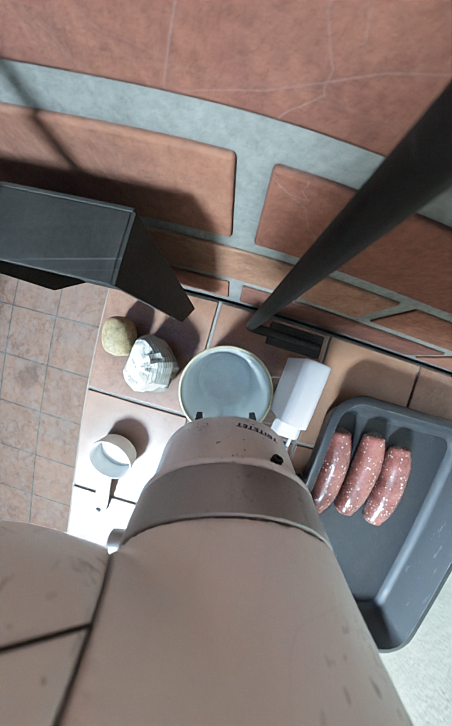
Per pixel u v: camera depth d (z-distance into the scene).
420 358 0.259
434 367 0.295
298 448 0.290
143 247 0.081
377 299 0.141
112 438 0.260
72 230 0.068
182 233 0.132
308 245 0.105
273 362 0.277
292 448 0.293
